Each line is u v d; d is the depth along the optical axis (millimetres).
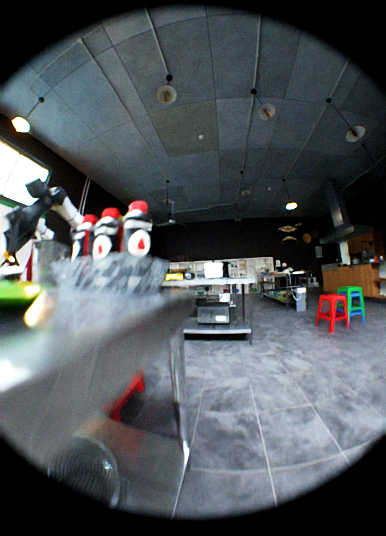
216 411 591
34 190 274
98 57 673
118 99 1382
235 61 909
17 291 62
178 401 296
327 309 2126
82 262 222
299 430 344
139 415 547
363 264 2040
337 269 2918
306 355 977
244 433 417
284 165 2993
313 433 298
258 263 6438
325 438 246
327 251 5735
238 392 732
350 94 775
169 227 7532
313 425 339
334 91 872
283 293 3379
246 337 1642
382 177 2136
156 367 1081
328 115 1328
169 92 1080
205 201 5190
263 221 6597
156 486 136
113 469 155
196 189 4389
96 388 53
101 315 105
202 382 878
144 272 269
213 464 277
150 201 4983
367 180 2545
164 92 1074
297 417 423
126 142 2337
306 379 688
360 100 765
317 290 4543
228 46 714
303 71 793
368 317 1246
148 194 4507
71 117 1427
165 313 166
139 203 288
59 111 1224
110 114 1627
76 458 151
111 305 151
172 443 295
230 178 3795
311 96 1126
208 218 6832
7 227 1362
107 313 113
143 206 293
